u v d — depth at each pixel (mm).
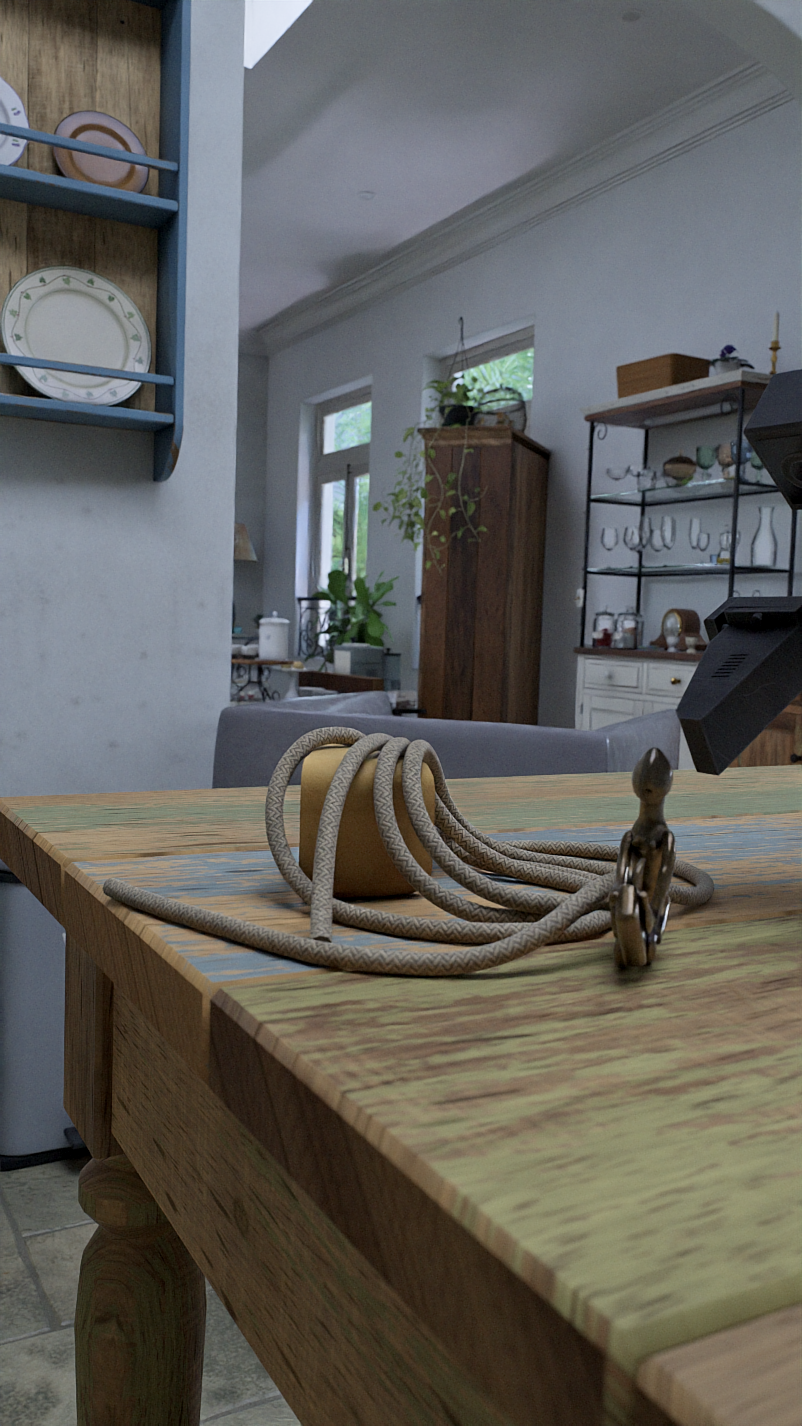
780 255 4643
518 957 355
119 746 2214
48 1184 1785
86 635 2166
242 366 9260
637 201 5400
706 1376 168
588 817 663
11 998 1803
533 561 5819
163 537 2221
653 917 353
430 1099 262
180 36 2035
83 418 2054
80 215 2088
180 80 2039
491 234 6411
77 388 2060
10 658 2104
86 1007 611
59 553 2131
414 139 5416
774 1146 244
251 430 9340
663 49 4507
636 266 5409
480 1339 208
